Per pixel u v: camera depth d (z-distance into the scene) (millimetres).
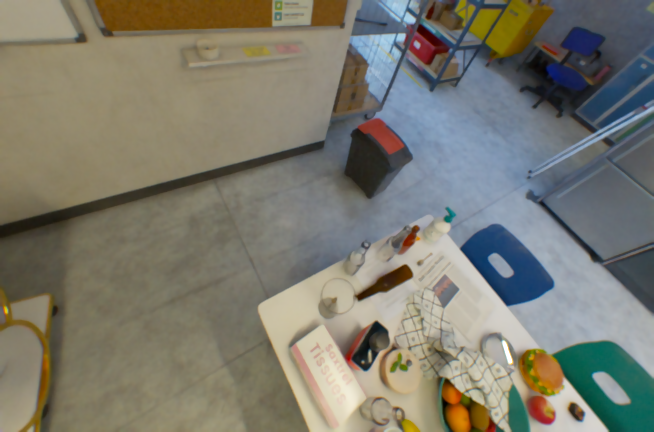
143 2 1004
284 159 2212
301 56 1428
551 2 4094
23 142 1157
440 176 2557
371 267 1058
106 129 1296
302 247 1818
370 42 3784
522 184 2795
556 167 3133
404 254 1128
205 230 1724
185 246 1639
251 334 1464
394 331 943
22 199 1341
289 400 1345
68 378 1201
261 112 1717
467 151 2887
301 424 1305
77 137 1255
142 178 1624
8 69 961
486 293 1118
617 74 3459
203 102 1454
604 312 2123
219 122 1607
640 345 2031
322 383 748
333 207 2062
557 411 925
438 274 1107
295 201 2010
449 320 1014
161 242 1618
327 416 712
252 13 1230
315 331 818
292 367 812
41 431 1097
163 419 1201
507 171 2859
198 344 1383
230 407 1277
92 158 1369
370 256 1084
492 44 4079
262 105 1679
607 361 1105
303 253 1796
